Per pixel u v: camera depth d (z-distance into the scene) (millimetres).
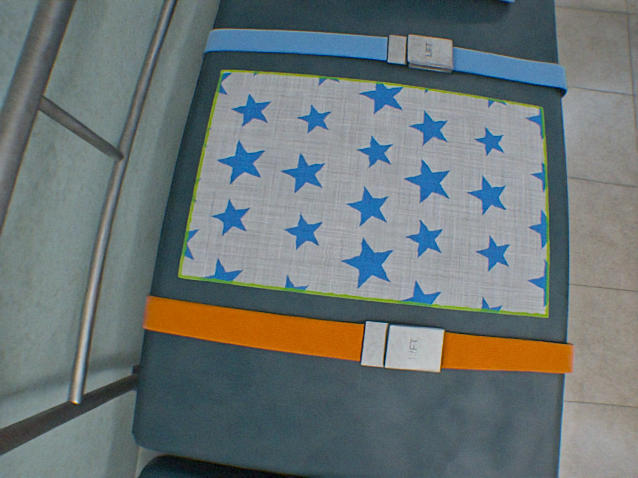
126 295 496
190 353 389
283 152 425
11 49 258
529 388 371
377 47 444
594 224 1002
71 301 373
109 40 371
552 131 424
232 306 397
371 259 401
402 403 374
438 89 437
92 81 357
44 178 313
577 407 911
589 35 1120
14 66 262
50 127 310
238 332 389
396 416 371
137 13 412
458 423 367
